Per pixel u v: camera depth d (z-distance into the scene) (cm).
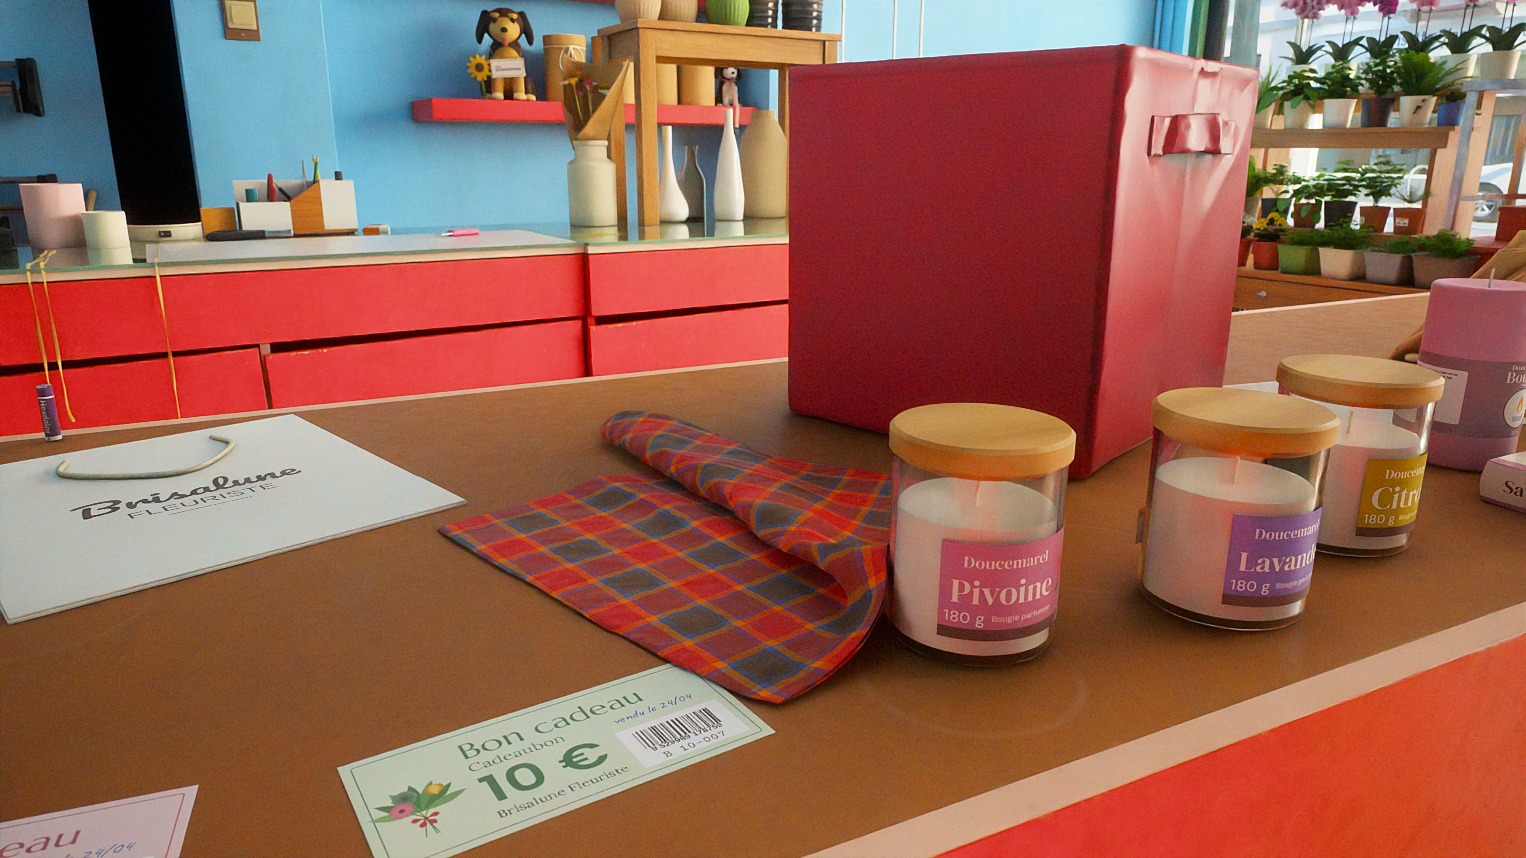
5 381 171.3
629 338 228.9
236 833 32.9
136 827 33.1
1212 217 76.8
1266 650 45.2
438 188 384.1
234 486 65.8
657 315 302.0
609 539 57.1
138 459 71.6
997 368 70.3
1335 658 44.5
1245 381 97.8
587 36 400.9
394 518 60.0
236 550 55.1
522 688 41.8
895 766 36.6
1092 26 543.6
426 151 378.8
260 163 329.0
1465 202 436.5
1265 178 458.7
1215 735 38.6
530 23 388.2
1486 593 51.0
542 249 215.3
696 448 69.2
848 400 80.2
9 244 197.3
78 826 33.2
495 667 43.5
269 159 330.1
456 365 211.4
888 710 40.2
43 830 33.0
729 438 78.0
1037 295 67.1
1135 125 63.0
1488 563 54.8
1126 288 66.9
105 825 33.2
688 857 31.9
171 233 217.9
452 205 388.2
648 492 63.4
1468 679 45.6
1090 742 38.1
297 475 68.2
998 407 47.4
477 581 52.1
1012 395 69.9
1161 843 37.6
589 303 222.8
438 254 204.1
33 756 37.0
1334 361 57.9
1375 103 433.5
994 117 66.8
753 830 33.1
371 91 364.2
